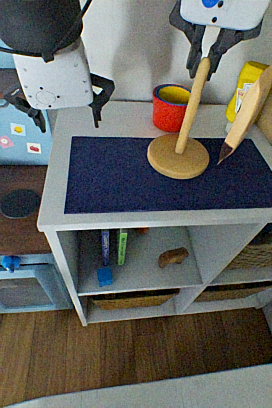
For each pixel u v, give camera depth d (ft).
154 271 2.235
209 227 2.032
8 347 2.802
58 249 1.370
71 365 2.752
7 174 2.194
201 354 2.943
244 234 1.530
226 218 1.257
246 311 3.328
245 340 3.084
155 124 1.720
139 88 1.910
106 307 2.807
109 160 1.442
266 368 1.166
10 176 2.182
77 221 1.158
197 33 0.964
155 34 1.616
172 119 1.611
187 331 3.102
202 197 1.317
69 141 1.540
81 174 1.345
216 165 1.502
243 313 3.307
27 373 2.662
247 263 2.193
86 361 2.793
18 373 2.656
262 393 1.106
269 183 1.440
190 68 1.111
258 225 1.401
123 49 1.673
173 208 1.248
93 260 2.250
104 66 1.752
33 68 0.991
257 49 1.751
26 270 1.962
